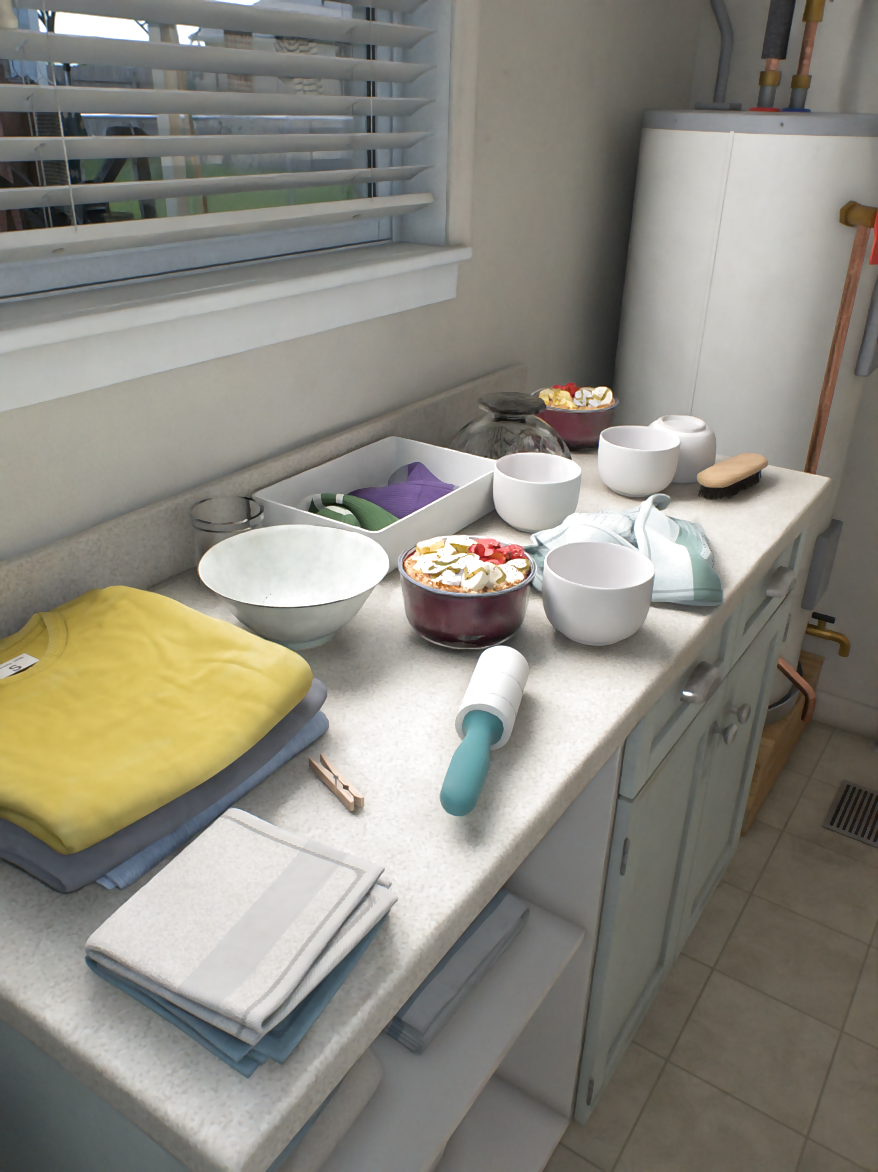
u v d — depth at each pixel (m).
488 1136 1.353
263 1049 0.578
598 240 1.938
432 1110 0.993
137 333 1.031
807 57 1.797
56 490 1.015
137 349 1.037
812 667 2.355
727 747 1.567
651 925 1.443
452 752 0.861
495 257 1.625
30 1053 0.647
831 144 1.571
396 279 1.389
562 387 1.653
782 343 1.719
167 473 1.138
